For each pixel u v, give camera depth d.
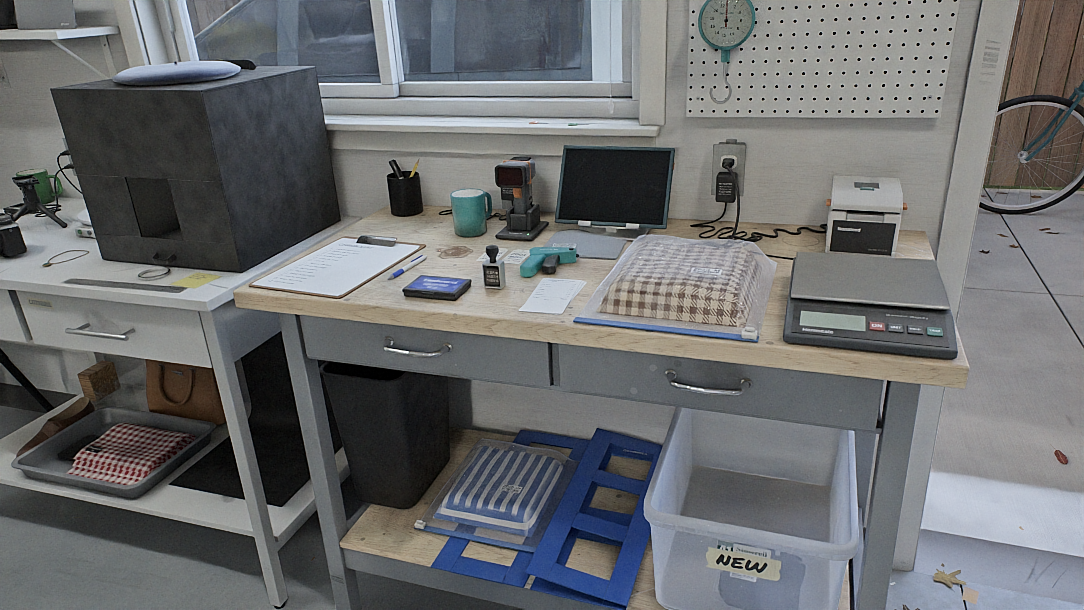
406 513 1.887
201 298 1.604
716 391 1.269
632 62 1.781
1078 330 3.135
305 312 1.484
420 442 1.883
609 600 1.570
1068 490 2.234
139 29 2.115
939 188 1.610
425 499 1.934
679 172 1.776
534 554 1.665
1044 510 2.161
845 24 1.528
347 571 1.855
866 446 1.787
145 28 2.125
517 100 1.908
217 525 1.966
